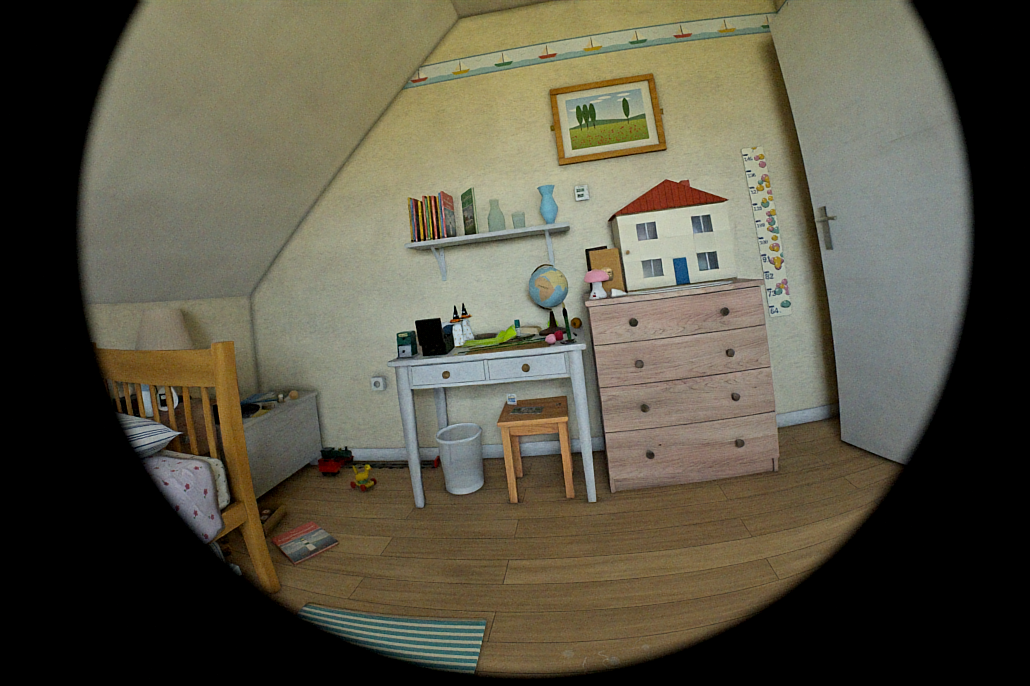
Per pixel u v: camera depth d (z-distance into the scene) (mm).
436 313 2149
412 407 1649
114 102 1019
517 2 2223
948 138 1010
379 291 2203
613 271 1783
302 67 1625
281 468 1793
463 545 1307
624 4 2188
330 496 1712
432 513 1536
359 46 1820
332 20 1593
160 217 1449
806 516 1140
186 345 1529
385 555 1265
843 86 1430
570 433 1998
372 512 1564
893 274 1299
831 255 1604
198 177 1509
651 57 2138
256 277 2252
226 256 1930
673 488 1510
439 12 2126
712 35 2106
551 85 2194
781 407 1874
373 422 2134
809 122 1643
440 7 2105
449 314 2139
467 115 2239
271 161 1814
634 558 1137
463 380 1624
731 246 1718
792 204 1967
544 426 1597
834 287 1599
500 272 2127
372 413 2139
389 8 1813
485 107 2230
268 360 2253
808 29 1553
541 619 928
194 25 1124
